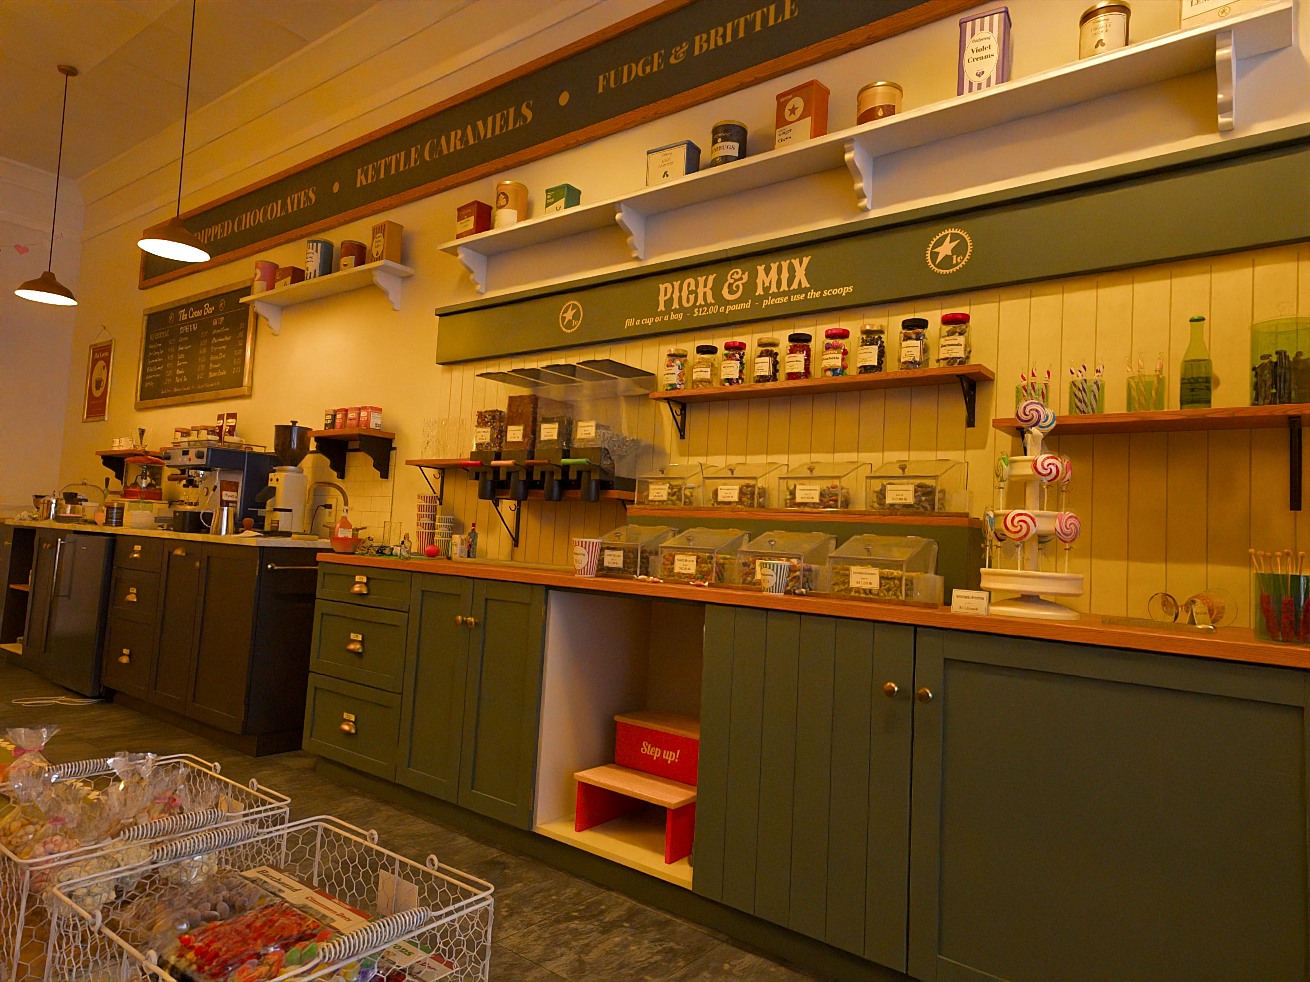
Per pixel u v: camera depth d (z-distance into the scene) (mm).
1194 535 1995
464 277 3841
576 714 2663
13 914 1088
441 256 3962
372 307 4282
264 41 4666
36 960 981
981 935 1721
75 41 4821
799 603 2017
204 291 5417
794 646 2026
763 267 2761
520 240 3525
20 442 6607
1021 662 1710
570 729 2641
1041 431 1964
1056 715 1670
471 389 3693
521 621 2628
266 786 3155
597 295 3219
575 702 2659
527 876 2445
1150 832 1560
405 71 4278
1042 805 1672
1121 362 2121
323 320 4562
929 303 2440
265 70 4946
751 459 2765
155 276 5940
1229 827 1491
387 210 4274
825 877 1927
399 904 1020
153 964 744
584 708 2693
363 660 3126
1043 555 2190
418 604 2942
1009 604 1866
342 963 772
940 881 1779
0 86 5386
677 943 2091
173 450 4429
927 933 1779
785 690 2031
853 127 2482
